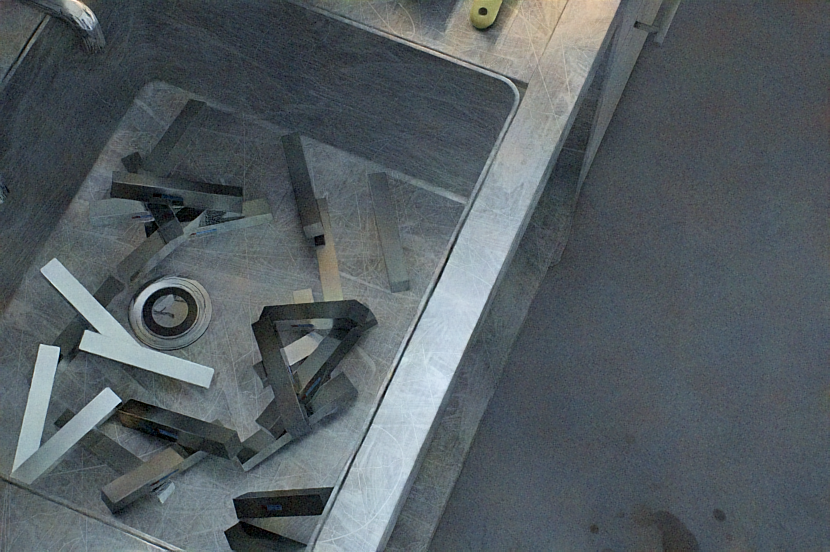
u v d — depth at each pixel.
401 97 1.352
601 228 2.214
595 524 2.008
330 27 1.305
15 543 1.075
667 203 2.235
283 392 1.288
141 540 1.077
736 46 2.365
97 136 1.454
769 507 2.023
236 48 1.400
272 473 1.329
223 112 1.502
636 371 2.110
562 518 2.011
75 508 1.088
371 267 1.424
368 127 1.422
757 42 2.369
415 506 1.810
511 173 1.221
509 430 2.066
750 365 2.117
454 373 1.140
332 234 1.419
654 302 2.159
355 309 1.303
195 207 1.392
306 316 1.336
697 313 2.152
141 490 1.282
